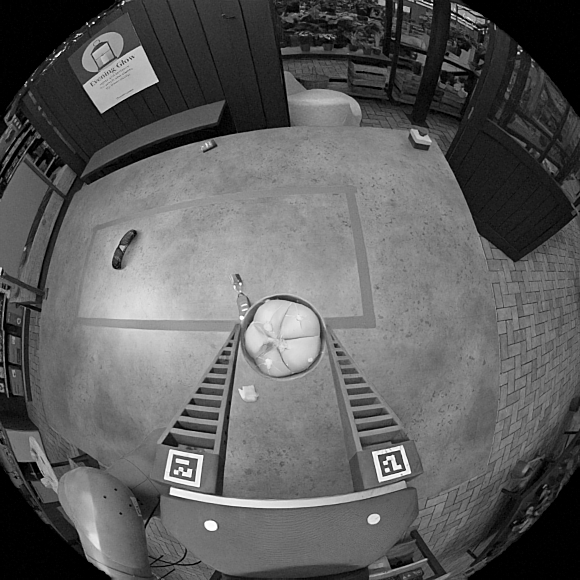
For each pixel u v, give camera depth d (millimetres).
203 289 621
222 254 644
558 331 1165
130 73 529
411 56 2162
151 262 663
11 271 620
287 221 654
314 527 58
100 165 876
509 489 765
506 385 1179
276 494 455
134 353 589
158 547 911
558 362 1073
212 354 572
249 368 556
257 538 52
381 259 601
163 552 885
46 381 583
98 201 798
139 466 322
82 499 110
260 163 728
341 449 482
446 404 480
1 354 1018
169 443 97
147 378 566
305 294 594
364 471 86
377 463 89
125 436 517
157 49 457
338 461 473
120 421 532
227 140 785
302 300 200
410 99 1953
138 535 129
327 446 487
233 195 698
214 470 84
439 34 637
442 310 549
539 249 1426
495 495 810
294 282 604
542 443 828
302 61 2617
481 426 438
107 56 332
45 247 969
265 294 603
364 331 556
